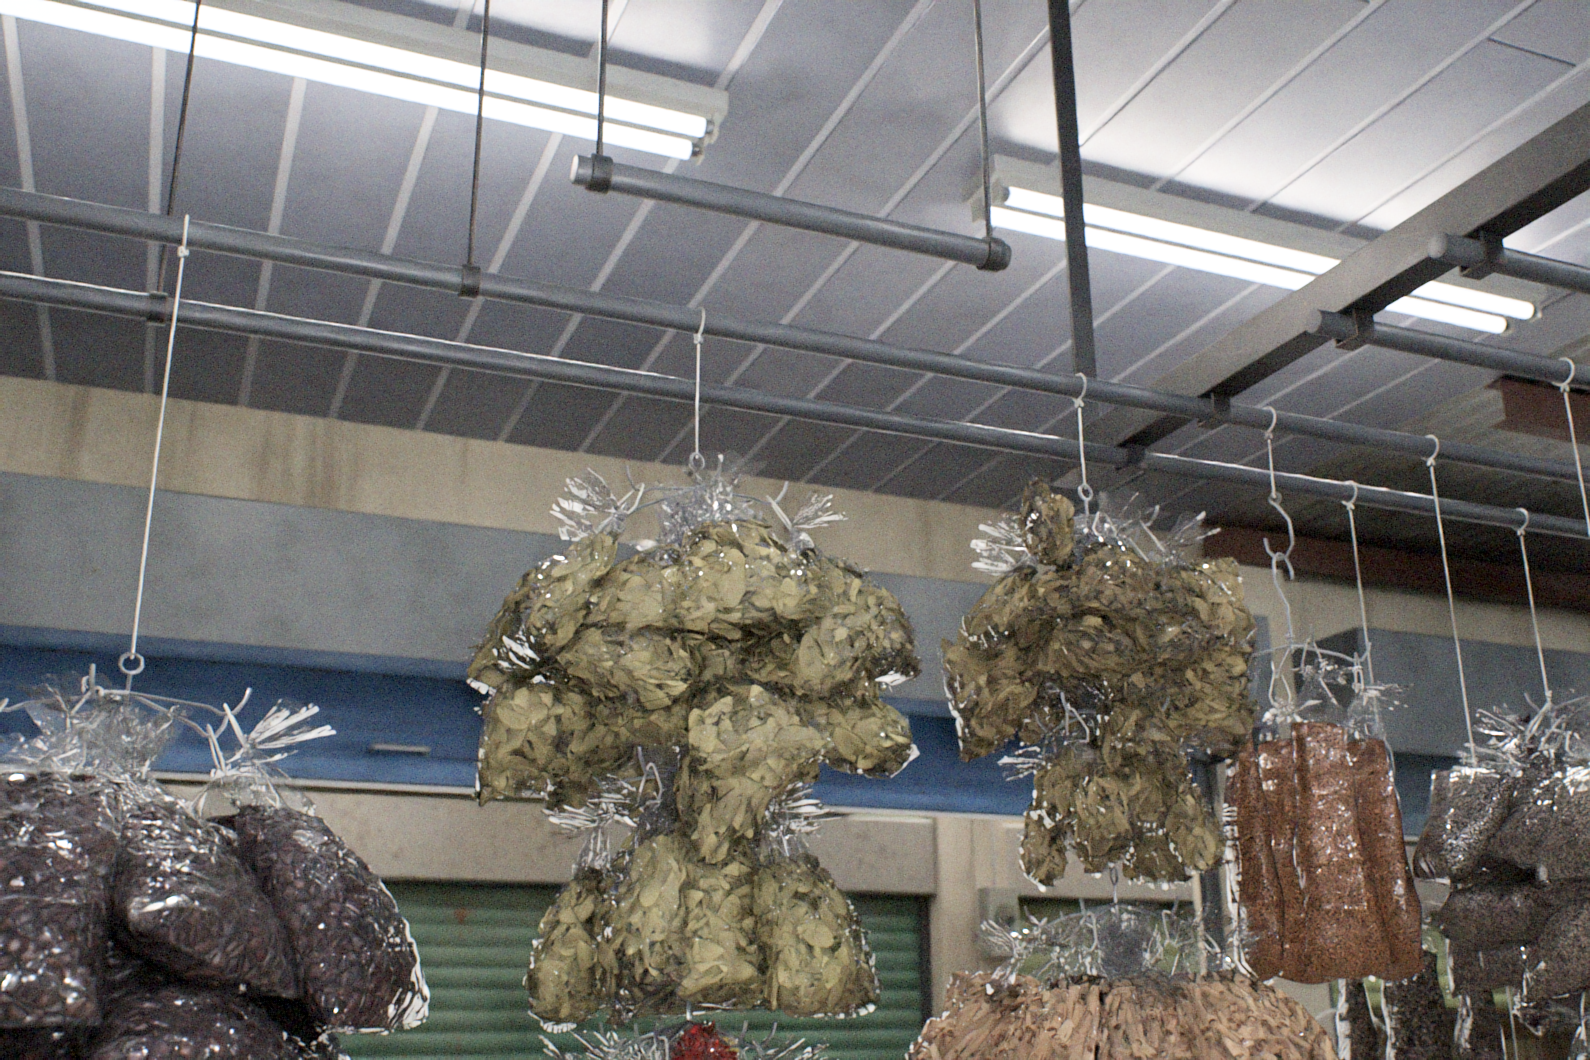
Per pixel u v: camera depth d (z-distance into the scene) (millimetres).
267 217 2712
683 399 1613
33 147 2493
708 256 2861
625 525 3808
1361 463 3956
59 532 2965
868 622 1261
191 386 3410
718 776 1179
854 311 3084
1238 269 2789
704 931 1196
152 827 1017
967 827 6322
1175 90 2369
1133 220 2627
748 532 1236
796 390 3459
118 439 3396
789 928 1183
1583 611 5043
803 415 1660
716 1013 5810
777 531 3969
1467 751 4397
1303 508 4275
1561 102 2409
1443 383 3452
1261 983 1434
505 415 3584
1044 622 1467
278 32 2111
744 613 1185
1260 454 3877
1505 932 1427
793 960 1161
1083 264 1988
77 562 2962
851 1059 5960
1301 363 3342
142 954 961
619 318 1430
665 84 2321
